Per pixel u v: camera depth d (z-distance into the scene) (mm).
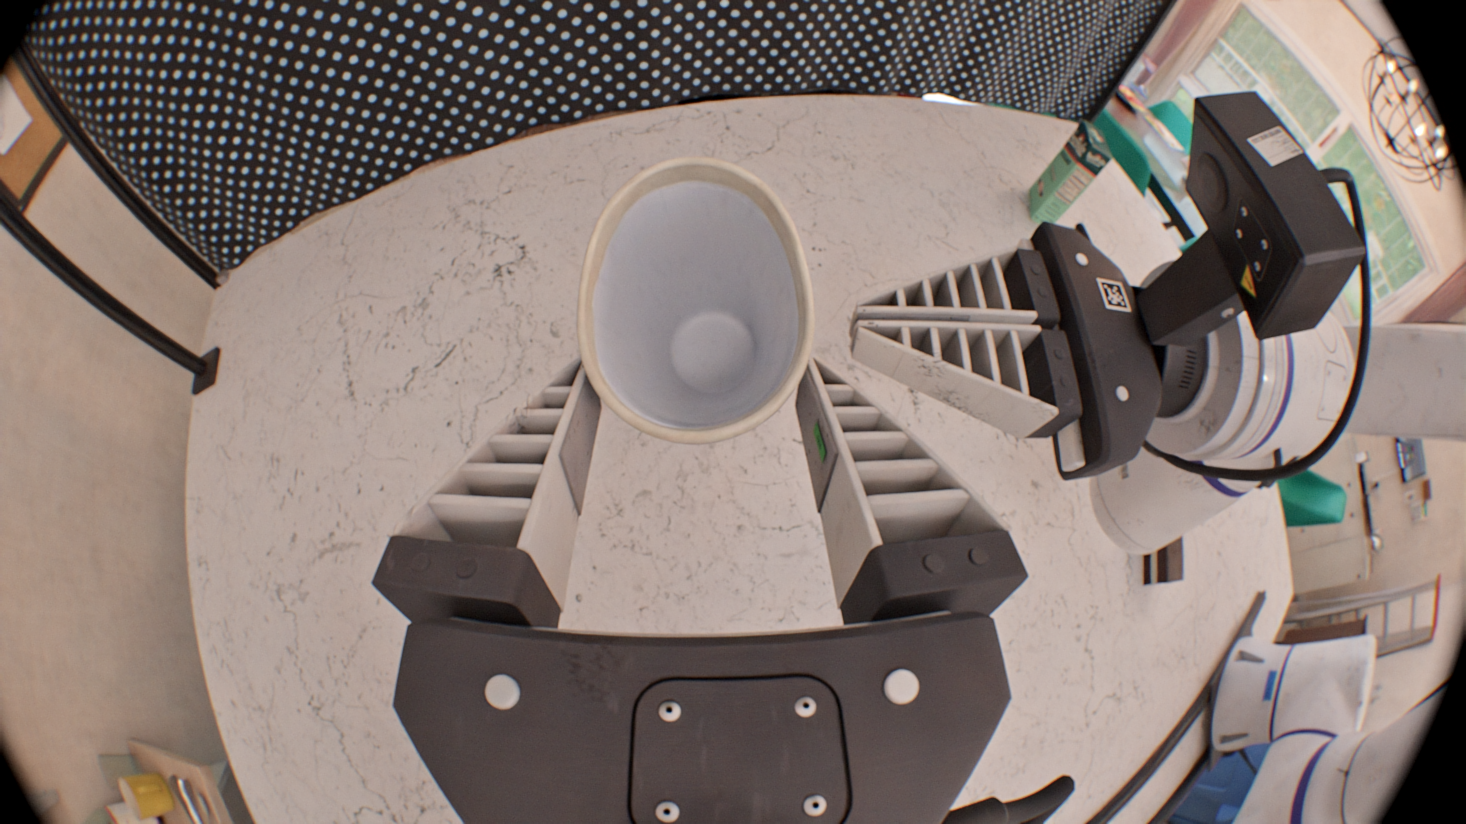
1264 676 217
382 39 308
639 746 52
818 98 602
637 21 421
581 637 66
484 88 433
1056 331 138
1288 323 54
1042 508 400
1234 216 62
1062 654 345
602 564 360
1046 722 318
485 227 470
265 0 166
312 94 309
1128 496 227
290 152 361
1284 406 86
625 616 346
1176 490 183
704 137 542
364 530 347
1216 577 375
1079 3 406
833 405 131
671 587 357
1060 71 578
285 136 336
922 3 453
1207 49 1040
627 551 365
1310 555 981
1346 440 734
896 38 512
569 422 116
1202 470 129
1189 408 123
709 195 143
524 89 472
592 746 51
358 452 371
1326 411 75
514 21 373
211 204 331
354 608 320
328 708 278
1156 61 1450
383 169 469
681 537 372
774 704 57
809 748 52
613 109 550
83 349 279
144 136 166
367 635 313
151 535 444
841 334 449
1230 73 971
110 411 367
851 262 483
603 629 341
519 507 91
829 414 118
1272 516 417
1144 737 298
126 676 228
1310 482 736
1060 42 506
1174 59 1364
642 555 365
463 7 319
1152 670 332
